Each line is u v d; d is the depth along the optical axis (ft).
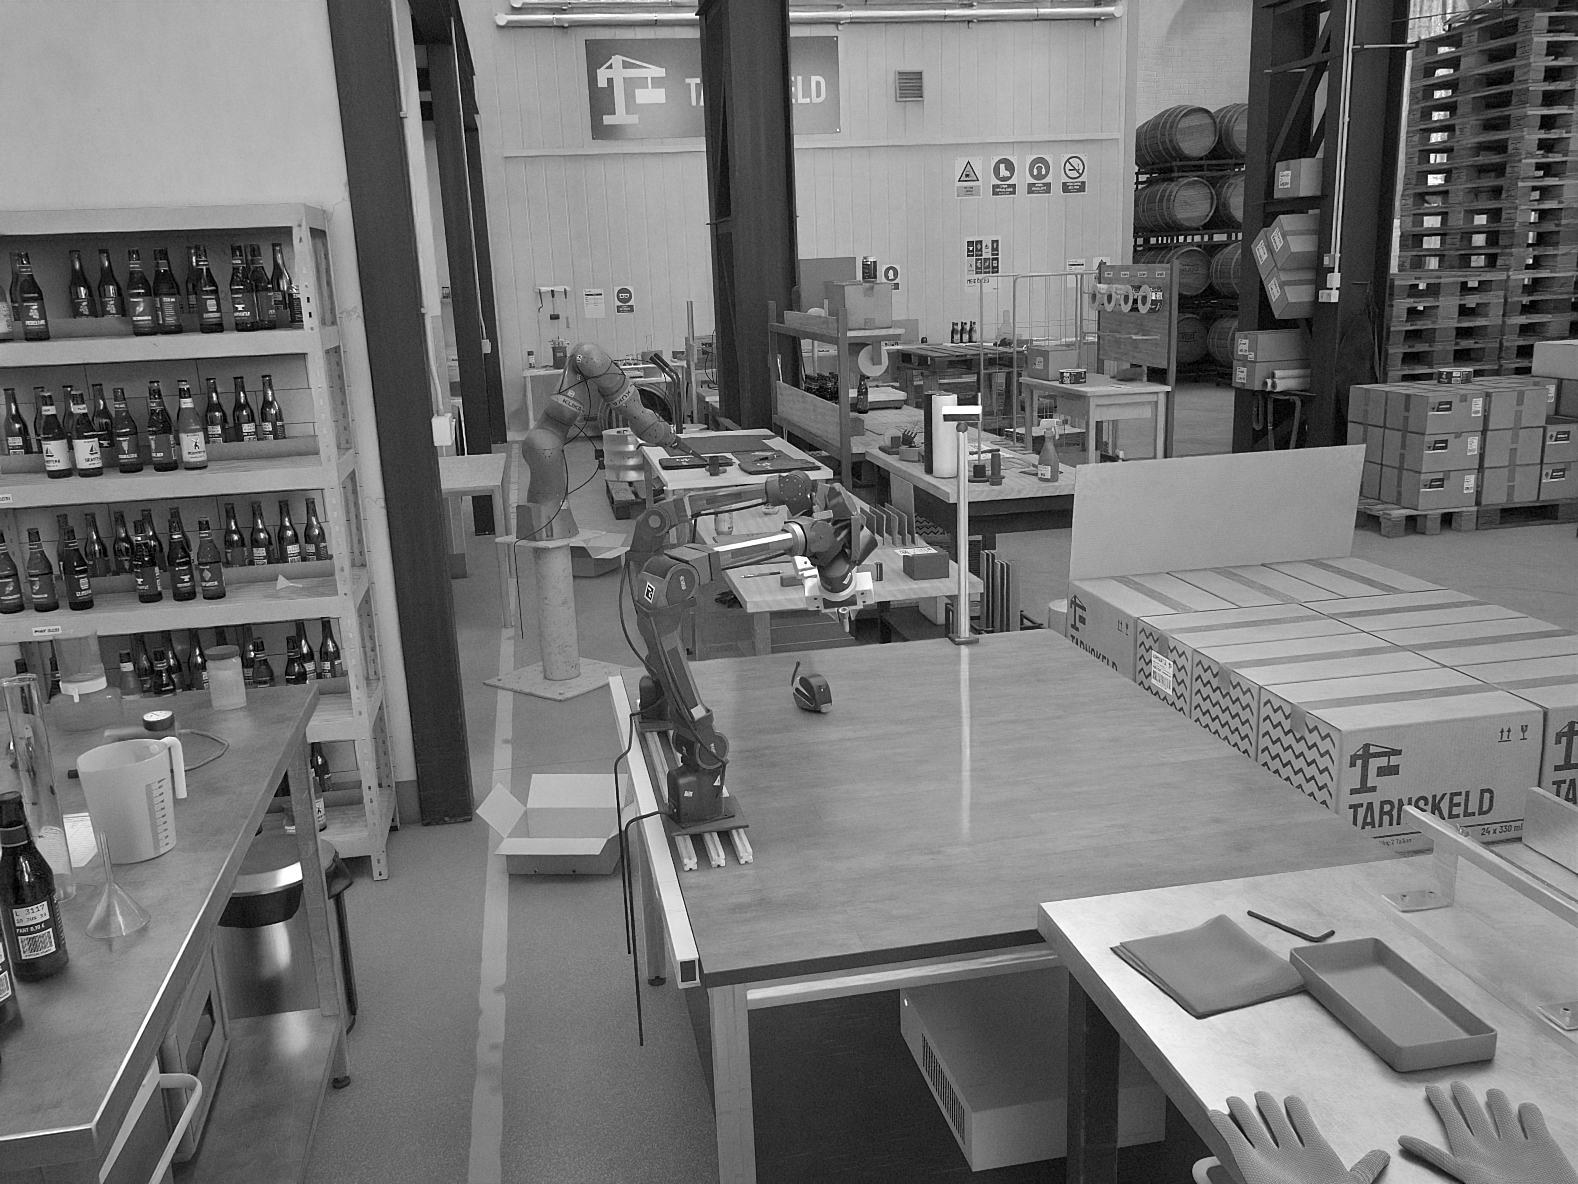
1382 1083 4.278
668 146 45.082
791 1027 8.666
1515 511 27.172
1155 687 9.839
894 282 47.658
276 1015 9.425
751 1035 8.596
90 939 5.599
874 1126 7.644
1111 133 47.678
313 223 11.800
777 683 9.700
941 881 6.514
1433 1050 4.320
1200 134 53.485
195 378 12.722
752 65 24.920
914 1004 8.193
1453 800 7.794
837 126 46.007
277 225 11.309
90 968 5.360
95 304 12.114
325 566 12.893
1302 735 7.948
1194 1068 4.394
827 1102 7.880
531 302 45.601
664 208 45.670
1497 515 25.887
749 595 12.581
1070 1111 5.658
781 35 24.887
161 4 11.945
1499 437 25.551
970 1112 7.171
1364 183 27.616
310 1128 8.158
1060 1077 7.411
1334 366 28.005
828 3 44.639
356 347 12.914
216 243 12.479
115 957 5.438
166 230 12.330
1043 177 47.728
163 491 11.647
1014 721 8.699
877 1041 8.471
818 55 45.347
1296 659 8.867
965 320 48.460
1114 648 10.470
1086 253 48.681
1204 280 54.955
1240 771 7.717
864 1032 8.575
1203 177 54.256
